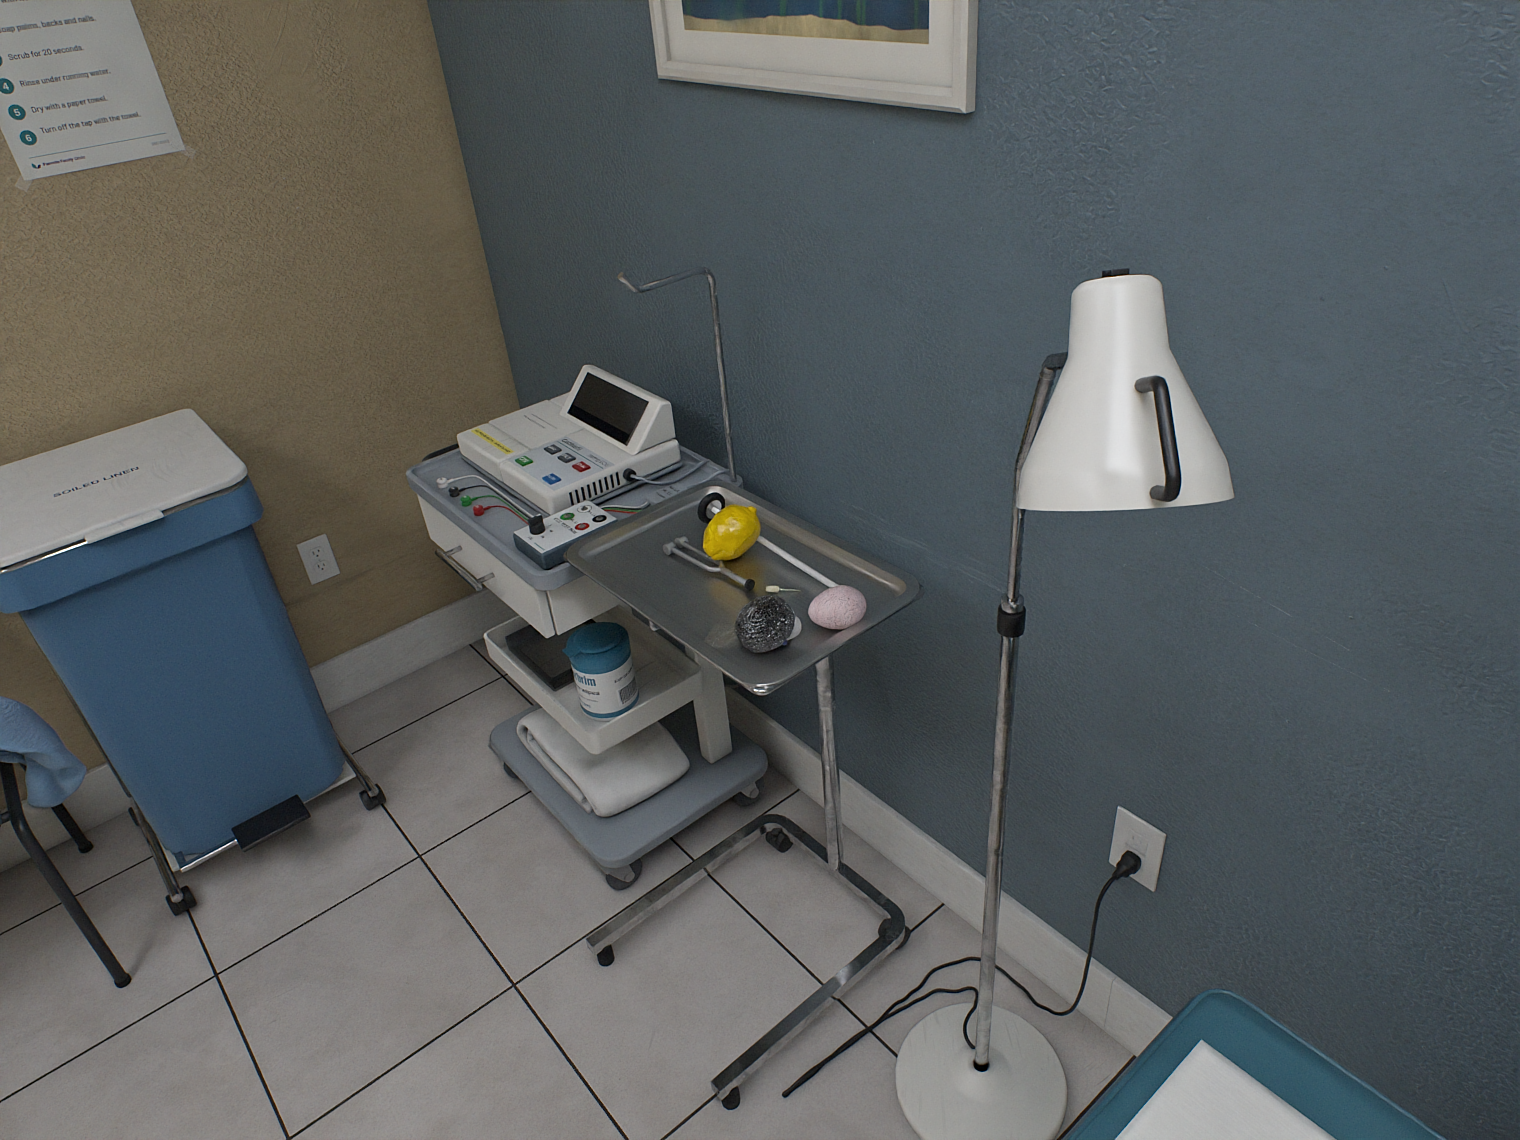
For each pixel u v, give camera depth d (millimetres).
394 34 2166
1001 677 1225
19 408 1996
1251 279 1058
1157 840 1499
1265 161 999
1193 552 1251
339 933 2084
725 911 2054
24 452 2029
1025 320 1303
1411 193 915
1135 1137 844
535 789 2194
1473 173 873
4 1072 1884
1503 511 963
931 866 2008
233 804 2124
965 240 1325
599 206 1983
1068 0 1087
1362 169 937
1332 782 1232
